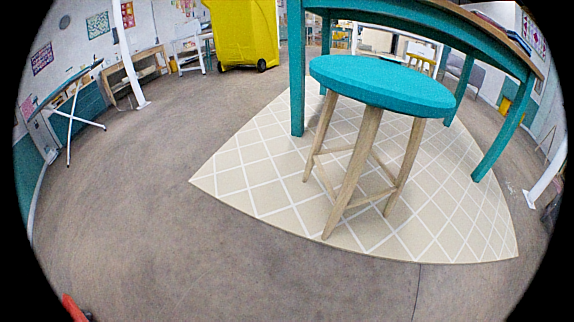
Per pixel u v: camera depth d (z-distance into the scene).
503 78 1.199
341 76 0.203
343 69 0.236
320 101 1.239
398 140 0.841
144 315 0.179
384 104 0.178
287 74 1.902
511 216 0.258
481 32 0.197
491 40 0.181
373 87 0.177
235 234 0.487
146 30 2.441
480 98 2.056
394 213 0.506
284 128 0.957
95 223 0.380
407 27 0.719
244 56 1.906
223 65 2.192
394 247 0.407
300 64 0.624
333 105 0.383
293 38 0.559
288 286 0.356
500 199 0.373
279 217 0.536
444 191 0.534
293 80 0.684
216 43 1.909
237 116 1.108
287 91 1.421
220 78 2.004
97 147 0.925
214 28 1.749
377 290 0.312
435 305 0.199
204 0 1.382
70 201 0.396
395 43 2.513
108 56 1.774
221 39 1.860
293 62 0.629
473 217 0.384
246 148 0.828
